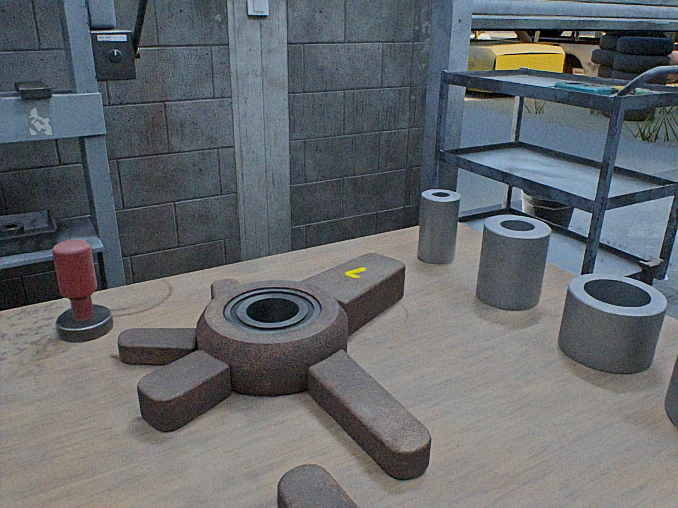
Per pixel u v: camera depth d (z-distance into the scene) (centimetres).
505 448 34.6
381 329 47.6
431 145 282.7
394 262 51.9
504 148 279.3
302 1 232.0
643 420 37.1
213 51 221.2
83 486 31.4
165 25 209.4
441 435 35.7
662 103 193.3
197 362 38.2
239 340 38.2
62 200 212.1
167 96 218.4
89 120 167.3
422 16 262.8
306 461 33.5
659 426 36.5
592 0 302.4
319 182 265.7
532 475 32.6
